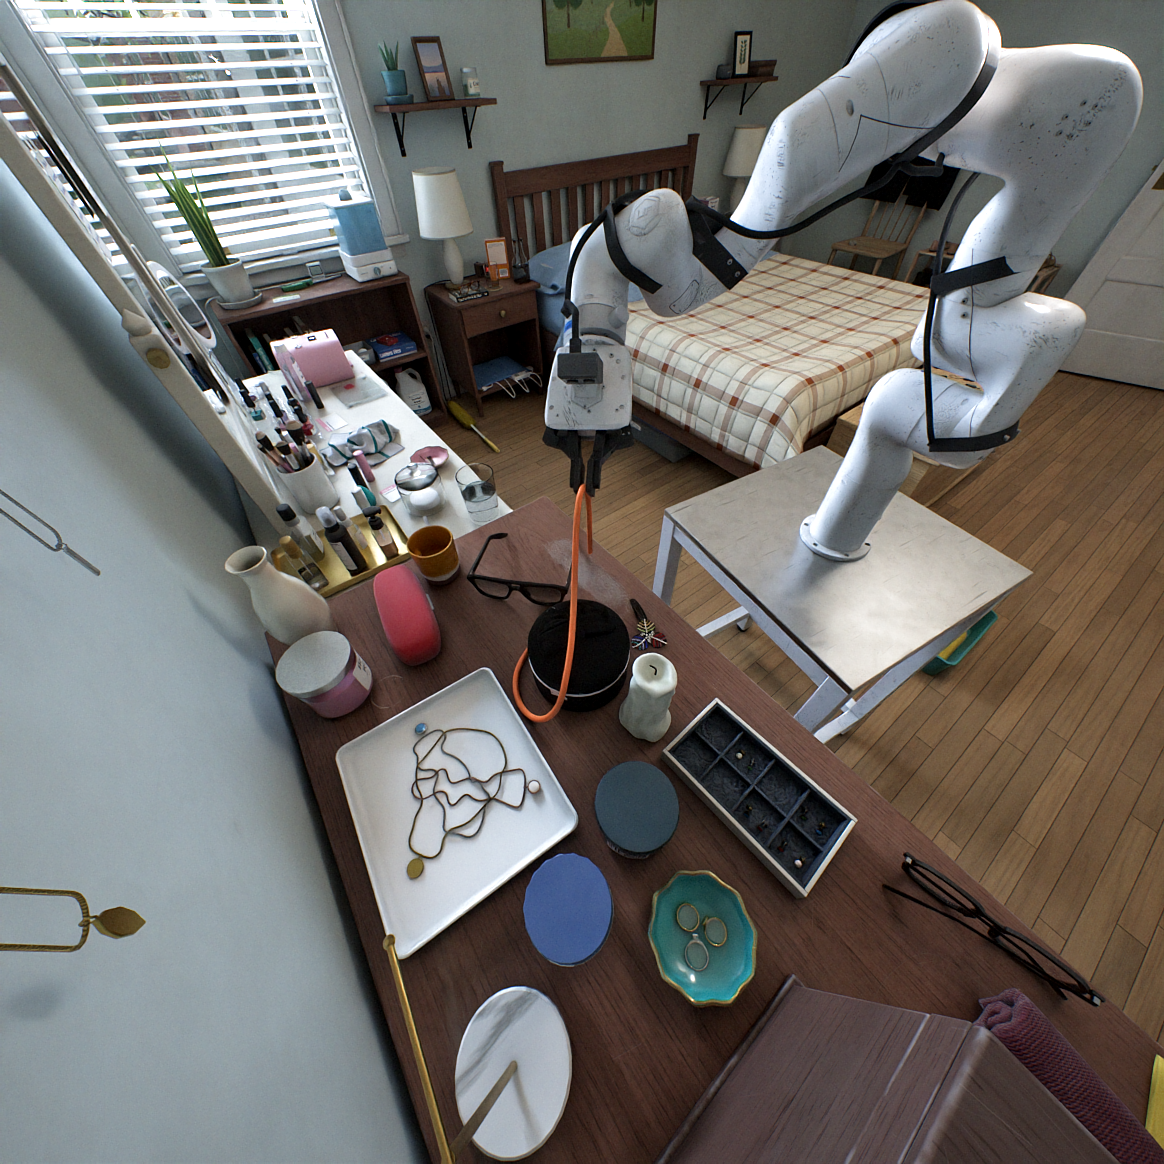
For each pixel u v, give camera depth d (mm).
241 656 530
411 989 366
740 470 1857
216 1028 229
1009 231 455
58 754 232
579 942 326
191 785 316
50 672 256
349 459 1043
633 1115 318
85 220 577
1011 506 1973
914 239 3187
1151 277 2339
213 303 1840
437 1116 191
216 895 280
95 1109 165
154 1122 180
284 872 364
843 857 416
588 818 445
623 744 492
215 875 289
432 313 2457
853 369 1649
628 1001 357
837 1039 250
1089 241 2577
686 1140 299
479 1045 333
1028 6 2372
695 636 581
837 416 1738
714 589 1721
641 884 407
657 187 2802
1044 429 2357
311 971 326
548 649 478
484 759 482
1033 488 2047
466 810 450
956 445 566
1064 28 2318
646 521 1989
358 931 393
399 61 1809
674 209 439
